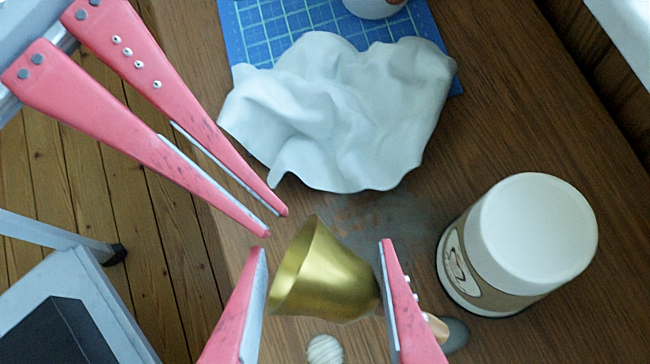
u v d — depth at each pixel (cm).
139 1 154.3
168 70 18.1
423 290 41.4
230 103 42.1
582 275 39.7
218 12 54.4
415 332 14.3
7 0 17.2
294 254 19.9
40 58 17.7
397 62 41.7
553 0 48.5
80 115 17.7
